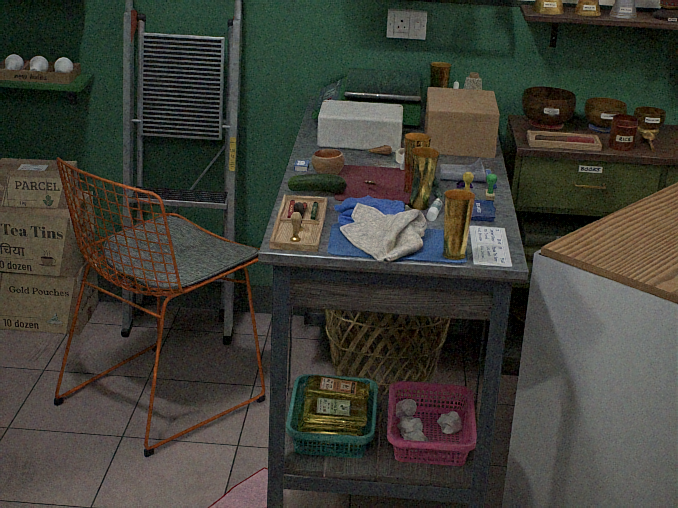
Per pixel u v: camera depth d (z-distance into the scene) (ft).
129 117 11.677
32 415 10.794
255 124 12.101
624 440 8.625
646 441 8.485
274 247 8.090
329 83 11.858
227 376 11.651
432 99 10.438
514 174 10.939
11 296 12.188
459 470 8.979
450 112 10.103
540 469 9.302
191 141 12.232
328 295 8.342
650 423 8.415
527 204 11.046
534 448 9.285
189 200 11.845
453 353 12.339
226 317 12.197
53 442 10.387
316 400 9.215
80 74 11.921
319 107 10.958
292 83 11.886
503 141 11.984
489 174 9.189
